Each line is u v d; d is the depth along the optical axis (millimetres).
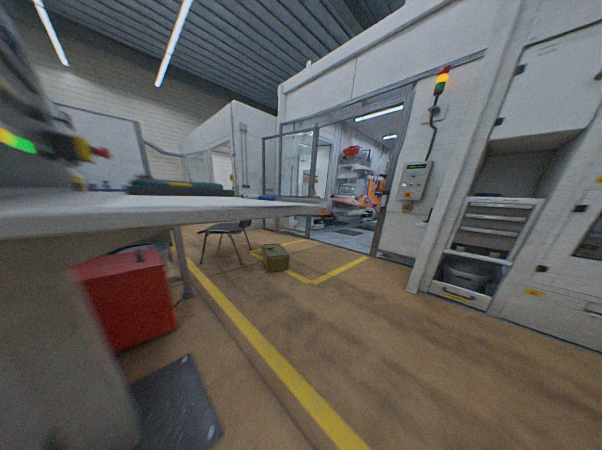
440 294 1371
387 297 1356
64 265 317
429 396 689
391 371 782
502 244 1110
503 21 870
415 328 1045
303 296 1327
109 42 3676
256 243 2642
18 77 319
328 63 2095
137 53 3971
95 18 3232
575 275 922
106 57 3966
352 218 4792
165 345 868
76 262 325
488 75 937
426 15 1467
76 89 3823
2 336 297
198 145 4128
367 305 1247
